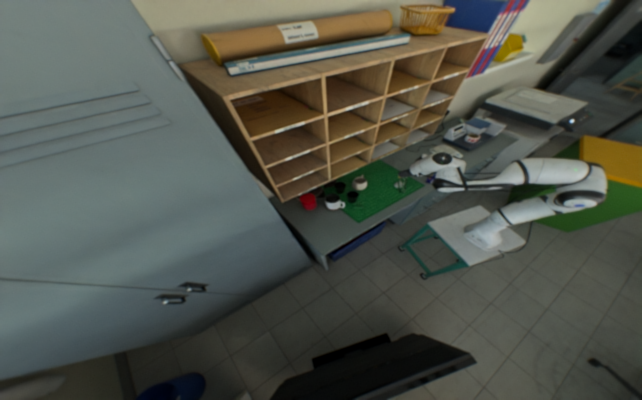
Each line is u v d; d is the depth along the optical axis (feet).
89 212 1.189
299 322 5.176
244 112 2.094
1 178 0.871
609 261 6.174
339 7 2.267
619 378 4.233
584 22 5.746
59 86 0.762
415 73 2.744
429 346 3.436
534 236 6.732
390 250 6.432
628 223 7.044
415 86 2.568
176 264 2.086
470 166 4.967
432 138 5.735
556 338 4.938
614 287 5.691
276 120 1.988
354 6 2.343
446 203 7.644
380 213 4.070
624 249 6.423
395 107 3.044
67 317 1.805
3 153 0.817
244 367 4.612
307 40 2.016
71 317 1.835
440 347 3.321
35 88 0.735
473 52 2.785
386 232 6.852
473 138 5.268
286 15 2.062
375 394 2.770
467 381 4.446
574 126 5.403
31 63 0.690
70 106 0.817
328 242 3.661
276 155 2.338
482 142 5.402
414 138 3.984
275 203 4.245
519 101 5.772
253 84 1.577
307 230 3.823
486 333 5.009
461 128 5.426
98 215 1.232
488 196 7.858
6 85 0.697
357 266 6.105
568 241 6.610
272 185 2.550
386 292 5.629
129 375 4.489
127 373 4.486
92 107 0.851
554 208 2.585
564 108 5.498
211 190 1.567
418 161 2.836
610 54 19.004
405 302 5.465
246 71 1.696
